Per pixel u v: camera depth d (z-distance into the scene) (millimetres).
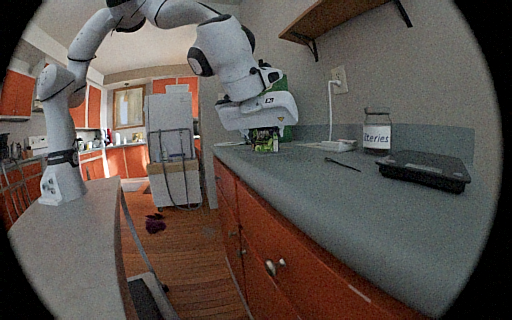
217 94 1492
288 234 173
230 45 226
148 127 1554
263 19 961
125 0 189
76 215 171
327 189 153
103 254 112
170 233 1248
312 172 221
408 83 253
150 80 2998
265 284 261
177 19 294
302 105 754
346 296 77
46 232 75
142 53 2109
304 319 132
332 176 193
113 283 78
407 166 127
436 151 192
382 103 359
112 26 256
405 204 86
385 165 152
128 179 2769
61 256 63
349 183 160
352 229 84
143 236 1132
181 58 2730
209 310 526
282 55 840
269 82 312
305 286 135
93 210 211
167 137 1648
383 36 273
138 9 241
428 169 99
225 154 471
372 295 58
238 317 491
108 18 218
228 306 565
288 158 342
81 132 2111
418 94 231
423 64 183
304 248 143
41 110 733
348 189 144
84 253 96
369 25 301
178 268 831
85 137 2278
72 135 252
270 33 914
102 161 2344
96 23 191
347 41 416
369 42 333
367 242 68
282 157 359
